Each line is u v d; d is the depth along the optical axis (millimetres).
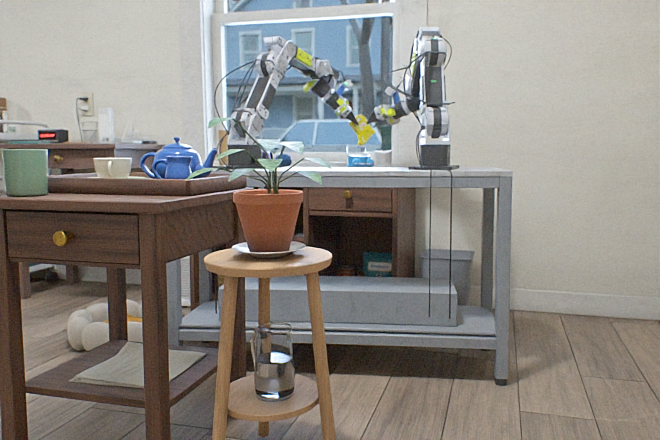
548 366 1789
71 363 1362
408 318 1705
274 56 1853
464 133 2405
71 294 2687
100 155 2428
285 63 1893
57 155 2451
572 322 2242
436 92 1762
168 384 1132
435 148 1704
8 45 2960
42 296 2648
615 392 1599
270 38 1884
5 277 1174
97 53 2829
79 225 1120
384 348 1939
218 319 1773
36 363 1820
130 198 1121
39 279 2994
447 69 2400
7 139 2663
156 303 1088
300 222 2606
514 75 2333
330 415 1155
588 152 2288
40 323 2238
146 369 1107
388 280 1848
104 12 2797
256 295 1740
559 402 1536
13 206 1128
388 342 1659
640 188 2252
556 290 2369
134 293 2697
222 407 1097
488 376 1708
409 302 1700
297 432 1372
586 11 2243
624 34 2216
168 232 1134
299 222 2607
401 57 2427
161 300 1100
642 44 2203
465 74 2383
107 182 1213
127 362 1355
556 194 2334
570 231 2333
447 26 2384
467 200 2428
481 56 2360
